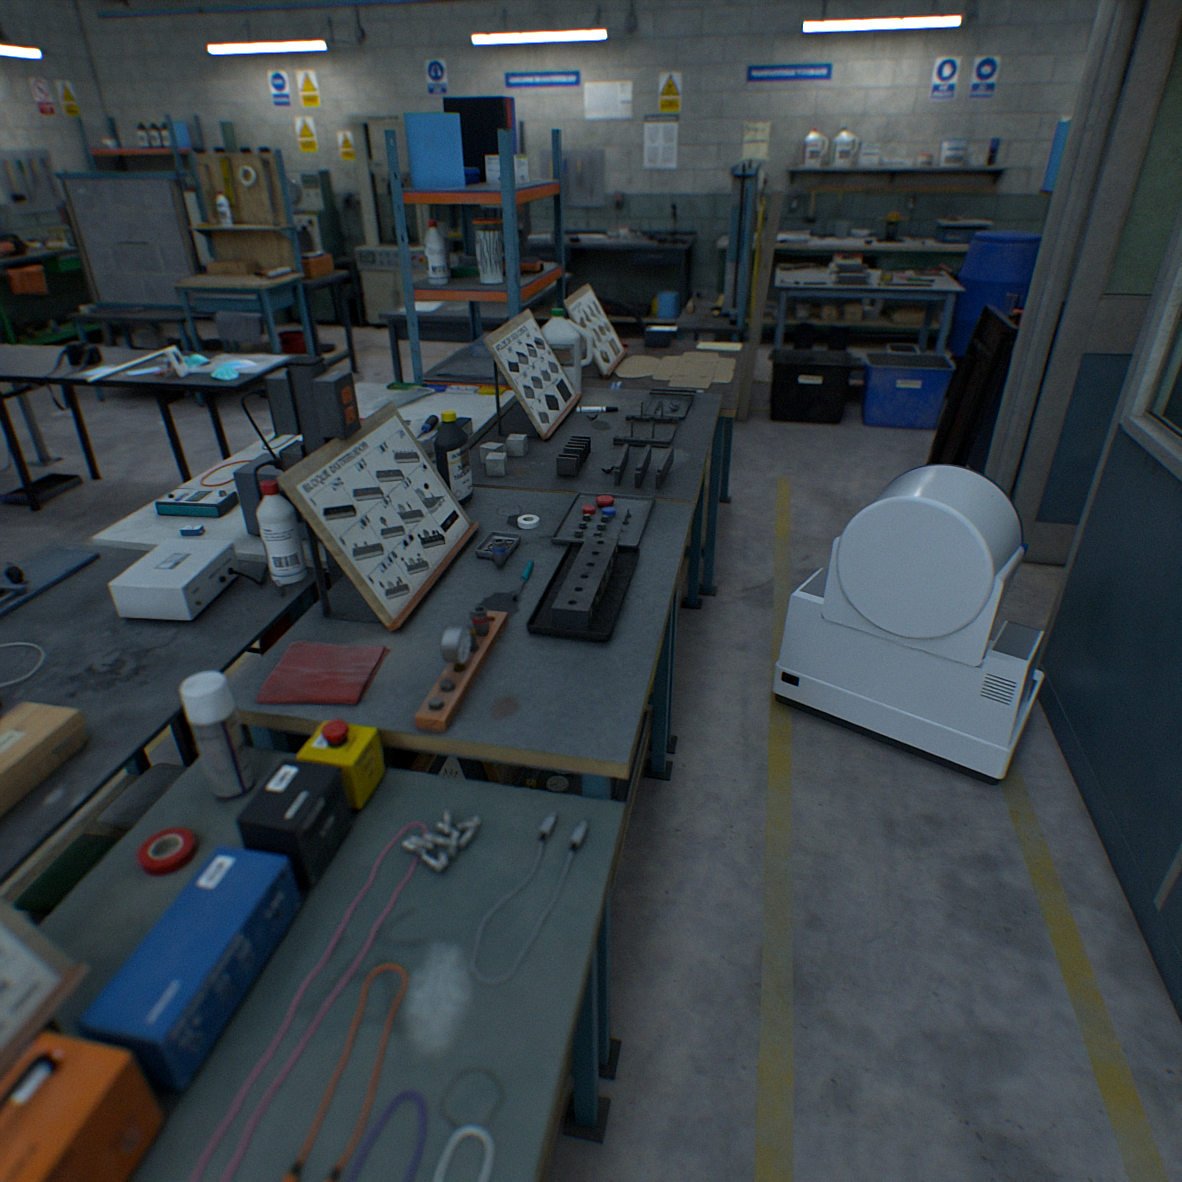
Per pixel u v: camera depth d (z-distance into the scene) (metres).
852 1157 1.491
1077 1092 1.588
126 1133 0.754
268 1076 0.853
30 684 1.375
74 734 1.209
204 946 0.883
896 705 2.410
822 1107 1.569
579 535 1.843
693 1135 1.527
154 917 1.029
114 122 8.094
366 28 7.205
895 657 2.346
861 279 5.230
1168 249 2.083
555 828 1.154
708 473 3.941
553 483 2.145
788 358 5.316
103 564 1.763
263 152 7.765
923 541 2.122
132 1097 0.758
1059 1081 1.606
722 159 7.107
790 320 7.096
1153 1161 1.480
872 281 5.361
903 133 6.730
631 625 1.518
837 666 2.481
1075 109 2.874
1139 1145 1.503
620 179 7.360
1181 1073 1.617
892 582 2.215
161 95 7.870
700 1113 1.562
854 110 6.725
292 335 6.200
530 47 7.005
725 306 5.259
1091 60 2.754
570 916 1.023
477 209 7.756
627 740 1.230
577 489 2.106
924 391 5.000
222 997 0.883
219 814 1.186
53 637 1.505
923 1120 1.546
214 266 5.516
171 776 2.006
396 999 0.924
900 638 2.294
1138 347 2.199
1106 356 3.079
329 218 7.858
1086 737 2.297
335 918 1.025
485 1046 0.878
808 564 3.545
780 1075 1.623
